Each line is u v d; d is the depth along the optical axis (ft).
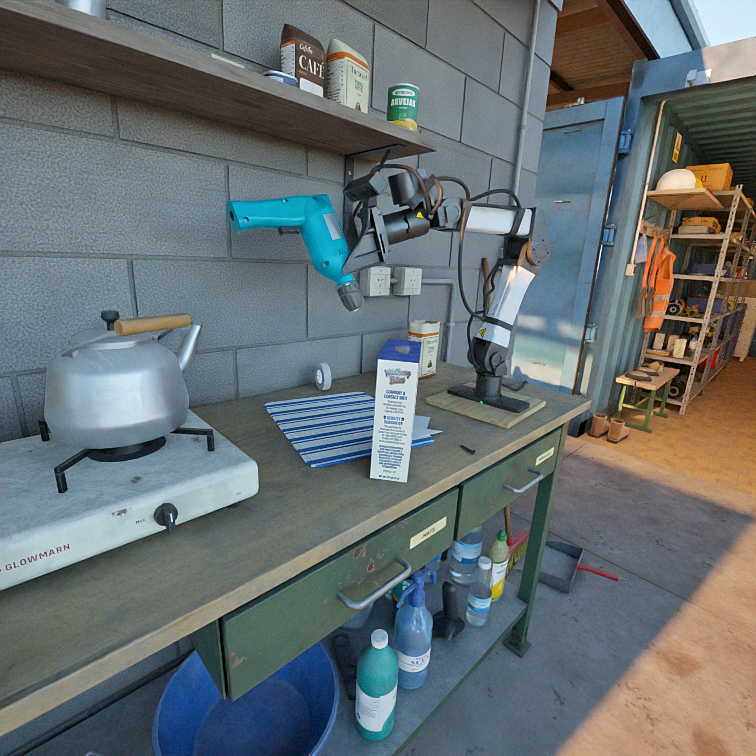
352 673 3.373
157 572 1.440
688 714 3.749
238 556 1.542
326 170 3.323
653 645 4.473
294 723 2.965
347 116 2.516
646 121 8.789
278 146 2.993
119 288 2.505
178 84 2.075
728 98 8.686
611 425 9.818
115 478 1.601
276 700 3.118
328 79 2.849
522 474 3.196
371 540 2.033
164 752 2.437
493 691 3.919
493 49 4.392
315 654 3.169
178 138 2.533
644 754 3.415
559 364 9.864
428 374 4.075
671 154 10.272
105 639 1.175
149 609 1.287
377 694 2.740
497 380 3.222
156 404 1.678
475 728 3.586
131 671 3.131
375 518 1.837
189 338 2.071
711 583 5.425
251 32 2.677
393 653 2.835
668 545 6.179
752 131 10.432
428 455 2.439
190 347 2.066
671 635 4.606
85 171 2.257
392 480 2.133
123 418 1.591
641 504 7.268
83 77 2.014
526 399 3.417
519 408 3.092
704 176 10.889
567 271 9.381
